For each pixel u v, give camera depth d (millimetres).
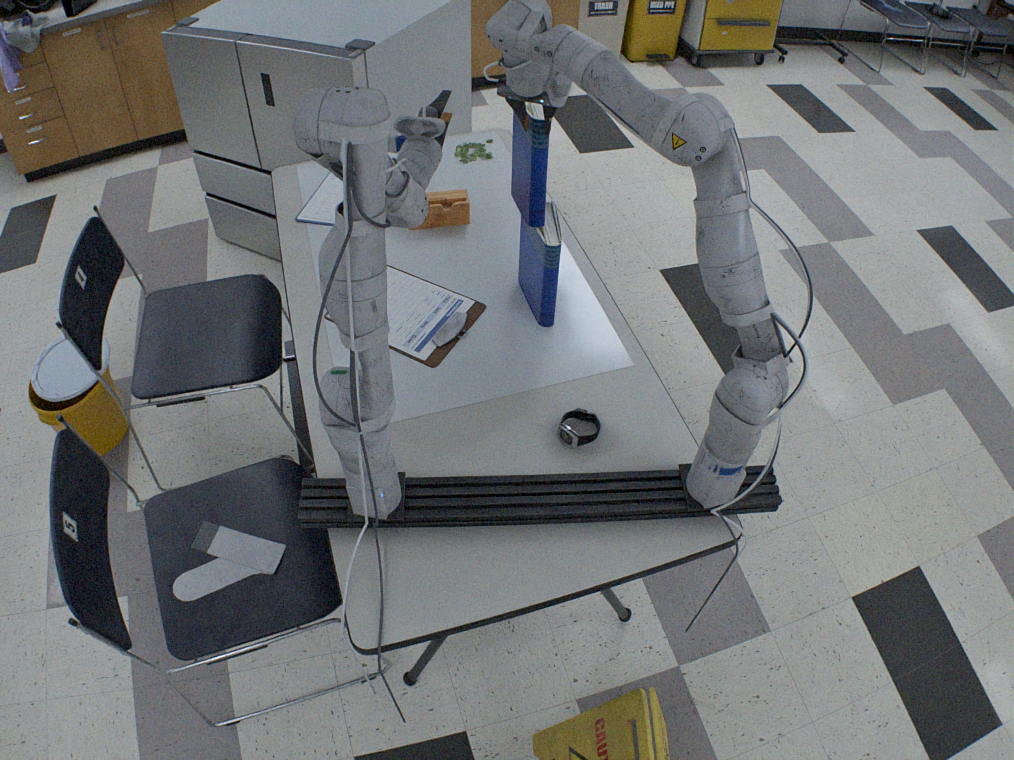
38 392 2032
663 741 1334
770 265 2947
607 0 3785
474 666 1857
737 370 1078
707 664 1859
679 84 4025
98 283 1857
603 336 1623
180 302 2103
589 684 1827
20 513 2082
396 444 1424
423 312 1654
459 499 1300
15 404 2382
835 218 3203
